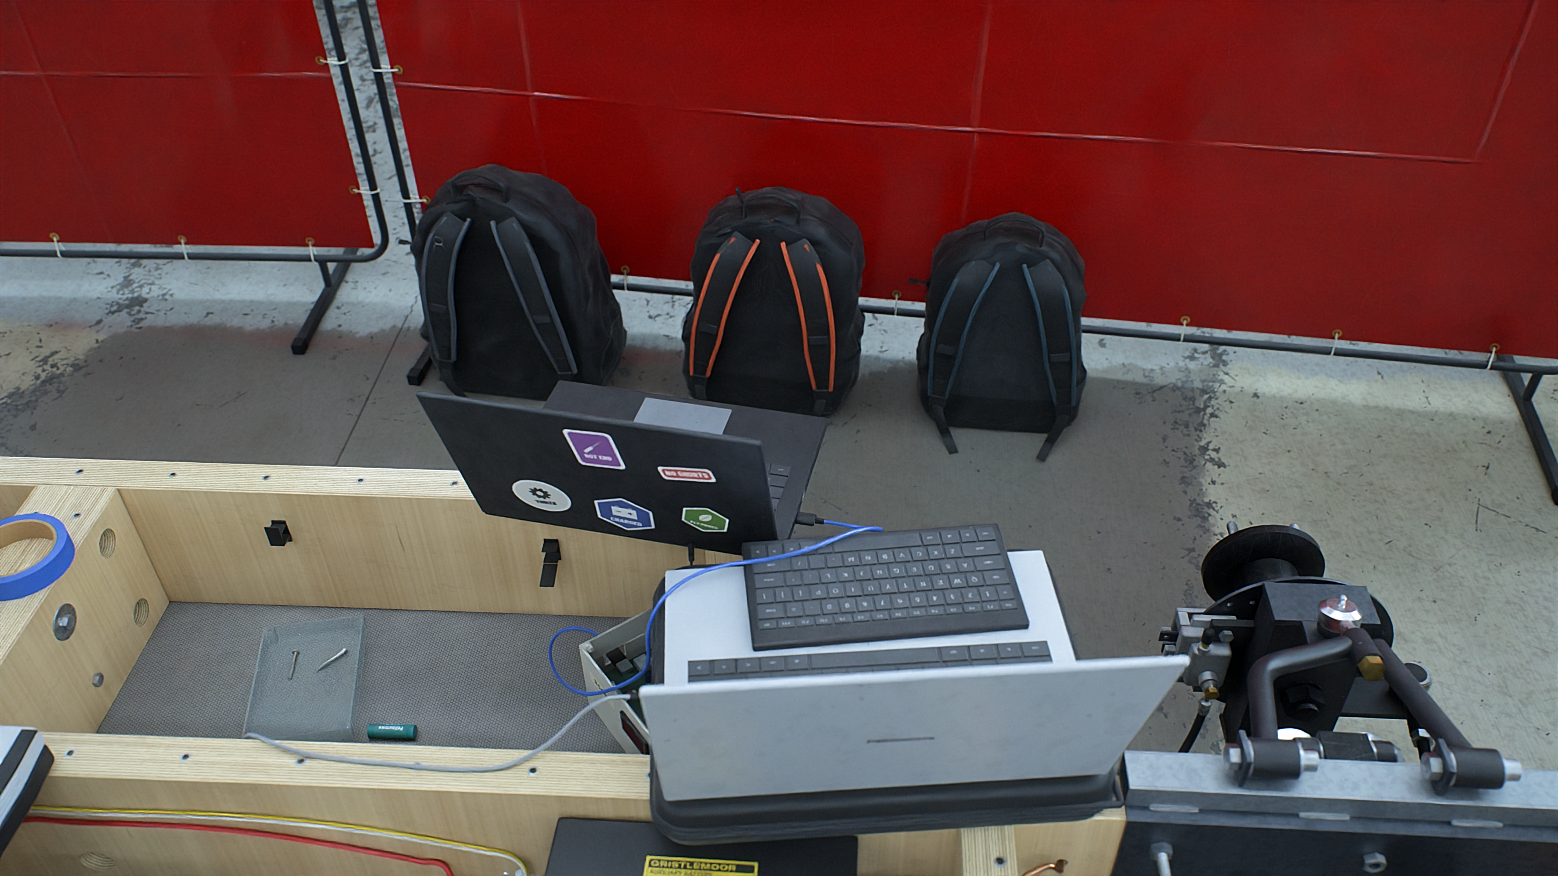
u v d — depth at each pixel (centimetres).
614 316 271.2
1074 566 235.7
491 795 112.1
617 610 150.1
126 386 277.9
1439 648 220.7
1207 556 151.6
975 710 90.4
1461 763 105.9
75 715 135.3
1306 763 107.0
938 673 84.5
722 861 109.1
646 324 293.9
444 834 116.5
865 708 88.5
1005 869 105.7
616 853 109.8
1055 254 236.7
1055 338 242.6
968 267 238.4
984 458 258.3
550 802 112.3
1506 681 215.3
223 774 113.3
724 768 97.9
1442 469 254.8
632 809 112.3
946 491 251.0
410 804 113.7
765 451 143.6
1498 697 212.8
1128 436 263.1
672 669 113.8
